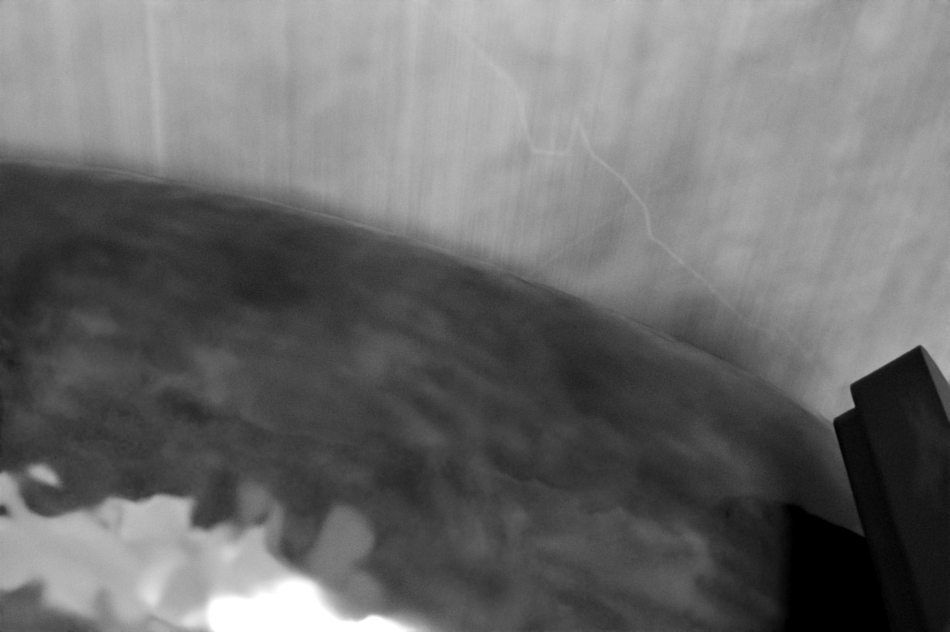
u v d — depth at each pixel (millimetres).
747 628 84
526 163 111
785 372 133
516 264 118
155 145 104
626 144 111
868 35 106
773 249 121
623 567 82
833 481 97
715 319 127
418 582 77
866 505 83
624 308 124
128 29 97
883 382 88
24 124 101
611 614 80
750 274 123
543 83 106
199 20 97
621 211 116
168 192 90
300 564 76
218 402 78
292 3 98
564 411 85
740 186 116
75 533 74
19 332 77
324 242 90
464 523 79
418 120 106
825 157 115
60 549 74
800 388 135
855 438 88
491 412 83
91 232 83
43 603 74
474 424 82
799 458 97
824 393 136
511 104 107
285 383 79
